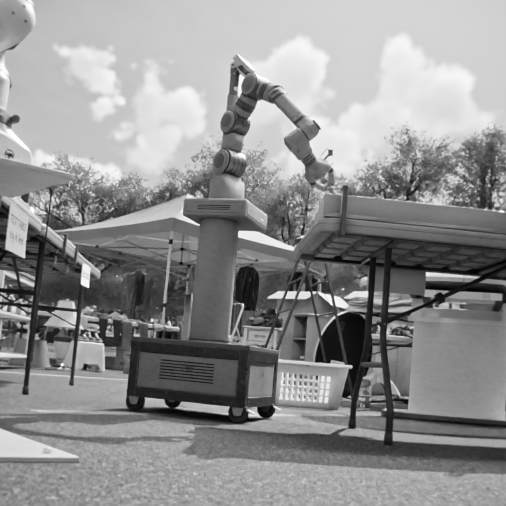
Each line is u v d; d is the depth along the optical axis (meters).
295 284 12.975
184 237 14.808
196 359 2.978
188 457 1.774
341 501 1.339
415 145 47.212
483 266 3.153
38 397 3.267
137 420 2.632
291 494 1.375
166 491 1.295
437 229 2.537
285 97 3.088
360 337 6.048
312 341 8.631
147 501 1.189
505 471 1.947
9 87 1.678
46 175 1.588
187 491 1.315
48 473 1.354
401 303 5.504
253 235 13.203
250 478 1.530
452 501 1.415
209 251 3.184
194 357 2.982
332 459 1.972
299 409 4.218
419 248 2.803
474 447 2.609
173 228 10.921
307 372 4.464
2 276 5.540
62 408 2.821
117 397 3.836
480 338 4.186
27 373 3.366
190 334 3.184
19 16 1.587
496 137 41.126
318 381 4.472
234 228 3.225
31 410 2.599
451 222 2.587
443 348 4.233
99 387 4.670
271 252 12.434
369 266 3.267
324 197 2.576
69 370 7.147
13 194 1.823
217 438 2.271
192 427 2.561
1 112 1.631
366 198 2.583
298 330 8.860
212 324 3.139
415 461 2.060
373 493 1.455
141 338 3.058
